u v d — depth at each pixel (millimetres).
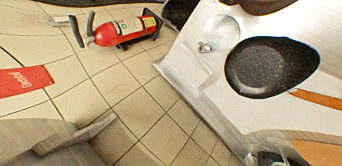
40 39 311
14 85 232
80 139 174
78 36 262
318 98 196
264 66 251
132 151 293
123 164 260
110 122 295
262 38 211
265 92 273
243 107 380
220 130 458
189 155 361
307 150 265
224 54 332
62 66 304
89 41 302
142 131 339
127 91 386
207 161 375
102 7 559
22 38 292
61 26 372
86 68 349
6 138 102
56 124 163
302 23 176
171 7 675
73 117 257
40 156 106
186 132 407
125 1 687
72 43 361
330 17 164
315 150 259
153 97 421
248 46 258
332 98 190
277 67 226
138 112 366
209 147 414
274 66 231
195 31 355
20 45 281
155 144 335
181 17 812
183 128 410
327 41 174
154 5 872
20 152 100
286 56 203
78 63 341
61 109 249
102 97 333
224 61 346
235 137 480
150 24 465
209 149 409
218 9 261
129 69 434
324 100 194
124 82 397
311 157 256
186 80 516
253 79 295
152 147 326
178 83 483
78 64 339
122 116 335
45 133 131
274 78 244
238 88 340
